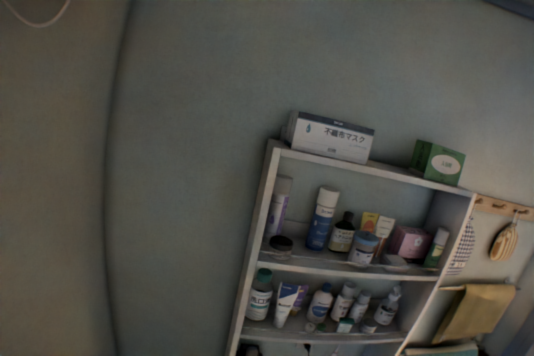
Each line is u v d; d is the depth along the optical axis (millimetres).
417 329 1070
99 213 798
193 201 843
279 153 629
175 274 909
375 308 993
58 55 441
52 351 540
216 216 860
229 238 882
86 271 729
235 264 909
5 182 372
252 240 716
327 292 862
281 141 764
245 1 694
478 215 926
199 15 698
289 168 832
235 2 693
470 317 959
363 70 764
